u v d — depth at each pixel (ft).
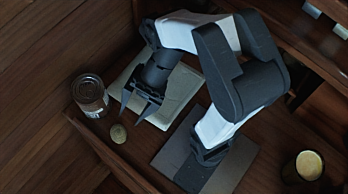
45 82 2.111
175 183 2.311
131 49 2.841
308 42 1.483
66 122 2.758
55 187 3.498
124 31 2.598
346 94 1.498
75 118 2.424
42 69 1.989
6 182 2.447
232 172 2.363
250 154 2.430
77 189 4.256
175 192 2.318
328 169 2.437
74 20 1.950
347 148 2.339
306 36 1.591
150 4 2.530
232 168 2.376
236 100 1.157
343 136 2.308
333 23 1.650
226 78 1.157
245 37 1.260
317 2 1.270
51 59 2.007
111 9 2.222
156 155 2.395
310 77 2.764
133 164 2.395
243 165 2.390
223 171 2.363
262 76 1.195
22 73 1.834
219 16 1.323
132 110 2.574
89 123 2.518
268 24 1.557
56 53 2.013
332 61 1.442
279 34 1.554
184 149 2.425
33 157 2.615
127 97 2.169
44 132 2.525
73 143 3.172
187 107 2.623
